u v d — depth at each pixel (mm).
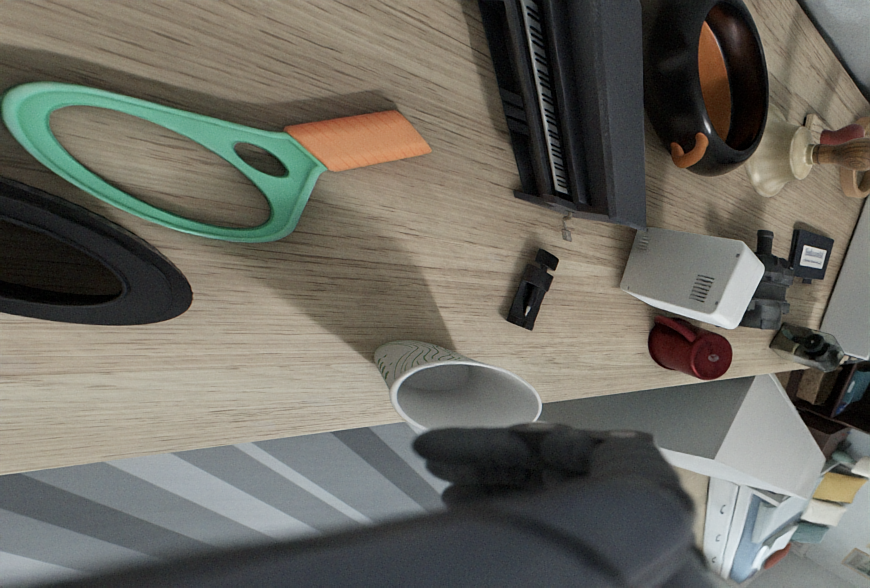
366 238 196
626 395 792
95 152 134
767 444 897
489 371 252
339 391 230
